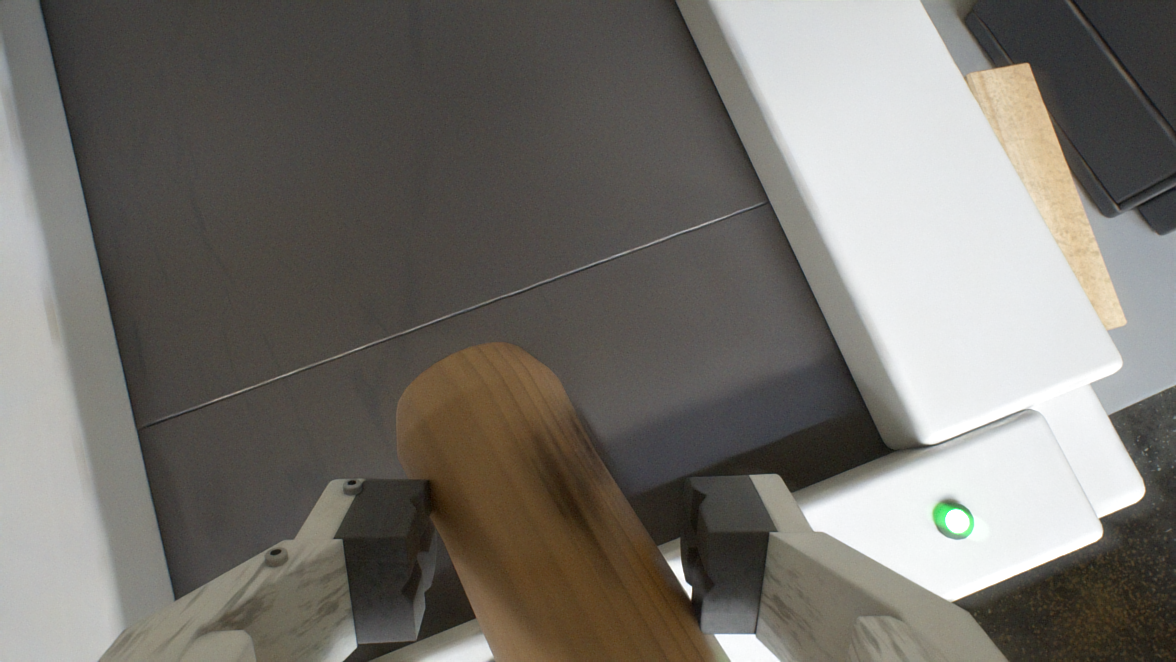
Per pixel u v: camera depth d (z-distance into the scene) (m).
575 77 0.242
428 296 0.224
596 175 0.233
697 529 0.095
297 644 0.080
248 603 0.073
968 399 0.187
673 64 0.243
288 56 0.244
